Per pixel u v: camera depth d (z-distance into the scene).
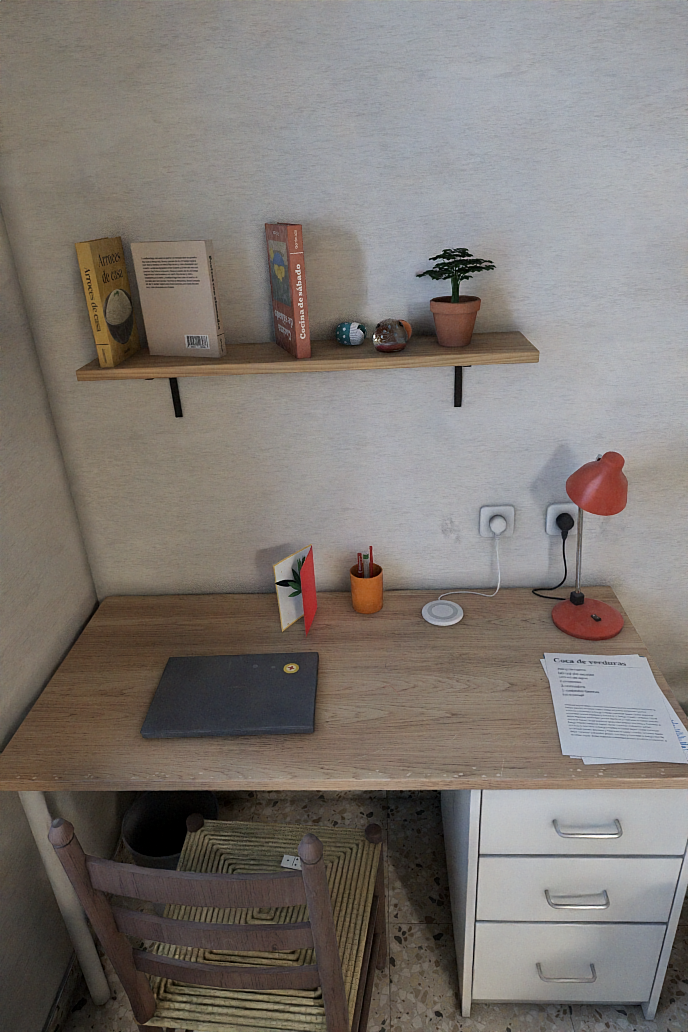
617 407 1.525
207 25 1.248
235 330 1.487
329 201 1.367
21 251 1.434
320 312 1.462
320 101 1.293
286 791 2.074
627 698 1.335
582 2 1.209
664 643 1.795
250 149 1.333
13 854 1.378
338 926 1.259
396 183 1.348
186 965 1.040
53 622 1.568
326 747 1.263
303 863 0.841
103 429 1.601
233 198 1.372
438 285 1.428
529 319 1.450
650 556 1.684
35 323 1.499
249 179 1.356
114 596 1.785
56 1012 1.509
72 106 1.314
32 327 1.503
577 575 1.575
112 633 1.632
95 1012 1.566
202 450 1.613
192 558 1.744
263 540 1.712
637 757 1.199
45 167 1.362
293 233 1.229
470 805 1.233
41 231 1.415
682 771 1.170
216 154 1.339
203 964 1.040
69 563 1.655
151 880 0.899
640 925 1.358
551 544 1.682
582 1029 1.484
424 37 1.242
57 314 1.488
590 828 1.245
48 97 1.309
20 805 1.409
